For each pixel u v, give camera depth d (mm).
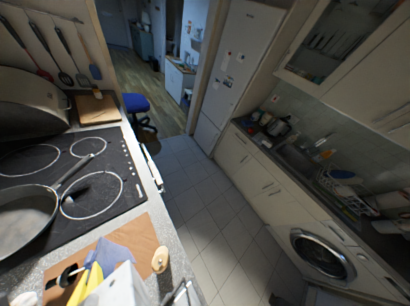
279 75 1049
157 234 465
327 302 1043
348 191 869
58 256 360
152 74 3574
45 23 618
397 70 626
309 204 972
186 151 1952
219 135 1560
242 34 937
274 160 1059
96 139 649
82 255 375
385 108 688
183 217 1303
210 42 1174
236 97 1162
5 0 526
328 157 1113
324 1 741
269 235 1458
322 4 751
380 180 963
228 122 1389
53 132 608
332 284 966
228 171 1714
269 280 1168
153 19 3237
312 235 1031
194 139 2208
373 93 704
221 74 1221
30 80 600
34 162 494
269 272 1210
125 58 3757
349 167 1082
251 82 1025
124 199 504
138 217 482
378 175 964
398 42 602
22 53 643
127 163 612
